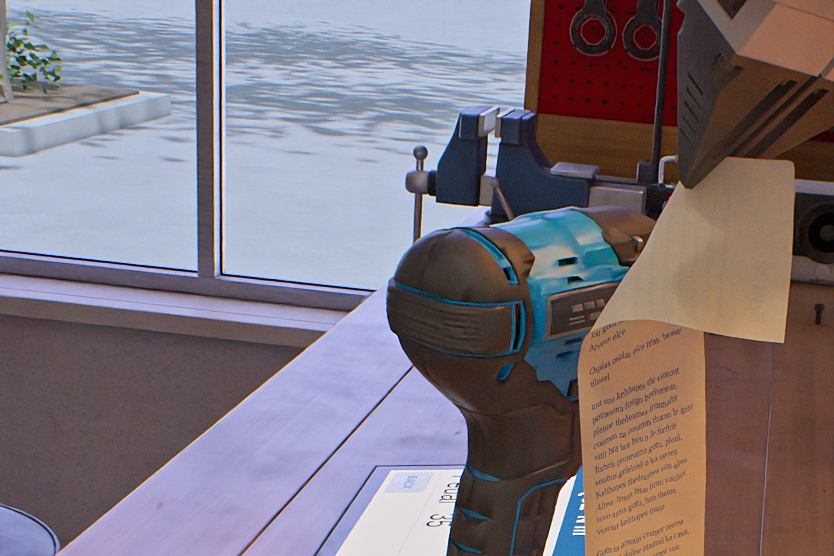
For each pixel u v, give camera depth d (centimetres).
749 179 55.6
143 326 269.2
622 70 234.3
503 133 183.0
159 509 98.8
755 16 49.0
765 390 136.7
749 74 51.1
